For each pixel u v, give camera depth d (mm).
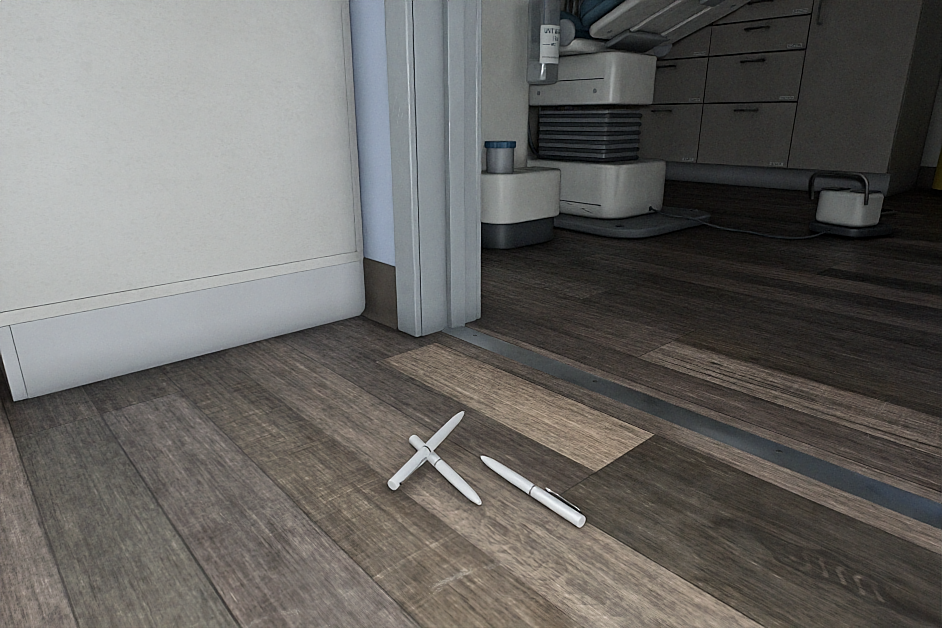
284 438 666
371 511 543
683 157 3153
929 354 892
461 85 895
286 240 950
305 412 725
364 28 916
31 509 547
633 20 1684
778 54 2714
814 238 1729
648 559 483
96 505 553
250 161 883
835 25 2529
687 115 3089
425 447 609
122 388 791
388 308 1026
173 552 493
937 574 466
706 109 3010
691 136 3097
